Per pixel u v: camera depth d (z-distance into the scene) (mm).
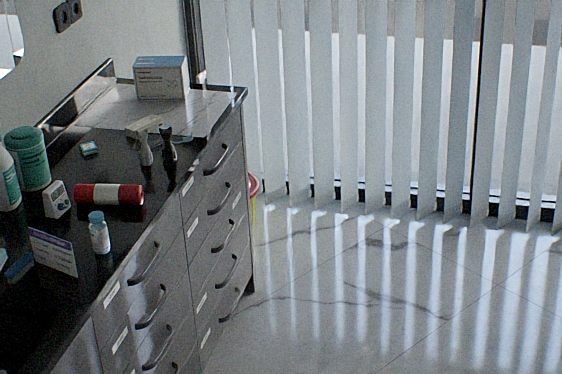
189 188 2730
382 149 3871
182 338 2800
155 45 3609
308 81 5354
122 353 2363
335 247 3800
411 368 3137
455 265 3649
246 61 3814
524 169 4349
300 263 3711
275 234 3905
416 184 4070
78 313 2082
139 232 2368
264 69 3765
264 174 3996
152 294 2526
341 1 3500
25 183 2559
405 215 3989
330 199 4066
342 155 3846
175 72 3004
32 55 2717
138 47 3454
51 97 2854
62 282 2189
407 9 3494
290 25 3641
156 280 2545
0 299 2140
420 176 3796
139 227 2389
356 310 3430
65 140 2846
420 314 3391
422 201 3876
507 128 3573
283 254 3773
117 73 3299
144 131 2641
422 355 3192
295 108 3838
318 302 3483
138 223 2406
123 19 3301
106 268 2233
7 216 2465
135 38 3419
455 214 3911
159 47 3650
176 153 2737
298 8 3637
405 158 3843
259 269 3688
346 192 3964
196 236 2833
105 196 2459
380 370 3136
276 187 4083
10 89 2619
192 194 2760
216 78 3861
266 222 3991
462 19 3432
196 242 2838
